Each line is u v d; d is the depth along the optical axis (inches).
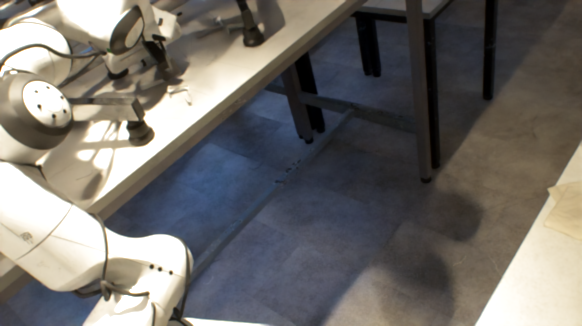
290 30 48.72
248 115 111.54
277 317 70.65
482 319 32.93
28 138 25.65
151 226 91.43
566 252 35.15
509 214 74.47
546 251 35.57
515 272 34.91
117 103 37.68
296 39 46.98
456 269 69.60
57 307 82.05
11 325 81.53
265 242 81.82
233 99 42.88
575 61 98.10
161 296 30.03
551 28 108.68
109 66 46.44
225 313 73.25
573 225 35.78
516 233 71.71
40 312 82.13
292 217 84.62
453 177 82.72
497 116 91.47
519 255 35.83
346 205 83.72
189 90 43.86
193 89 44.46
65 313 80.67
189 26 55.52
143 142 39.29
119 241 29.26
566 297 32.72
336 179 89.07
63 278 26.80
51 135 26.15
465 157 85.54
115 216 96.05
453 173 83.40
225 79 44.44
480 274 68.15
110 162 38.81
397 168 87.47
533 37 107.76
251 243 82.39
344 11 52.10
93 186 36.94
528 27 111.14
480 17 119.37
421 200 80.61
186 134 40.05
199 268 65.61
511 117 90.37
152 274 30.04
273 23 50.87
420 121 74.78
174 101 43.64
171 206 94.32
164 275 30.55
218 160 101.64
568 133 84.04
